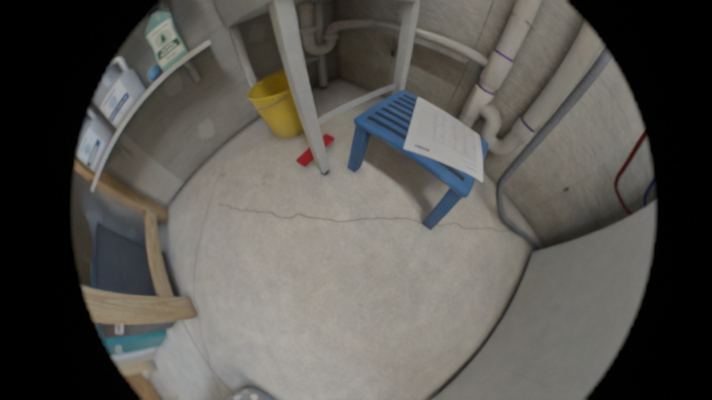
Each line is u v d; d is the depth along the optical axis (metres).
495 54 0.215
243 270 0.440
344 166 0.590
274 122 0.528
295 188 0.552
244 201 0.527
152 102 0.164
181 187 0.537
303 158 0.553
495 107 0.387
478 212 0.548
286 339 0.373
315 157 0.486
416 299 0.438
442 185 0.580
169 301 0.247
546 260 0.353
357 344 0.384
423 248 0.495
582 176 0.209
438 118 0.398
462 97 0.463
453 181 0.326
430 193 0.565
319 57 0.583
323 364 0.350
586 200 0.218
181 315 0.263
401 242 0.500
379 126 0.371
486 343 0.343
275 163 0.588
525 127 0.298
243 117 0.615
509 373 0.168
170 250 0.419
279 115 0.498
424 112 0.403
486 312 0.413
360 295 0.440
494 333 0.351
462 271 0.469
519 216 0.551
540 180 0.392
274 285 0.434
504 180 0.420
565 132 0.209
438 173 0.336
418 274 0.466
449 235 0.513
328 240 0.494
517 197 0.533
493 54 0.221
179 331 0.285
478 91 0.349
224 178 0.560
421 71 0.497
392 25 0.343
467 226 0.526
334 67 0.755
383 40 0.468
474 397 0.178
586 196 0.214
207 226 0.481
